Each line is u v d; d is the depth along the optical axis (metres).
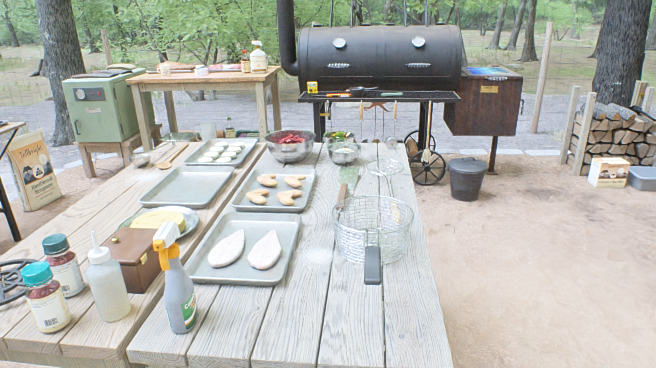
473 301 2.171
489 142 4.604
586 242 2.658
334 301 0.912
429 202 3.262
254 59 3.534
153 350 0.787
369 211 1.187
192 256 1.089
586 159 3.582
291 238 1.160
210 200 1.377
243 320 0.862
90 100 3.547
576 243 2.651
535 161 4.030
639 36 3.963
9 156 3.079
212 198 1.396
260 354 0.776
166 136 4.027
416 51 3.183
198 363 0.784
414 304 0.896
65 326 0.849
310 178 1.555
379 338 0.807
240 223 1.247
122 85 3.662
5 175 4.032
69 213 1.336
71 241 1.170
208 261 1.038
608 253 2.532
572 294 2.189
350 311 0.881
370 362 0.752
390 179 1.442
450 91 3.203
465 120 3.378
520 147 4.427
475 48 13.408
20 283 0.951
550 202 3.205
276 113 4.127
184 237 1.181
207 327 0.845
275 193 1.439
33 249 1.133
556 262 2.466
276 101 4.080
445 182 3.613
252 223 1.245
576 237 2.719
